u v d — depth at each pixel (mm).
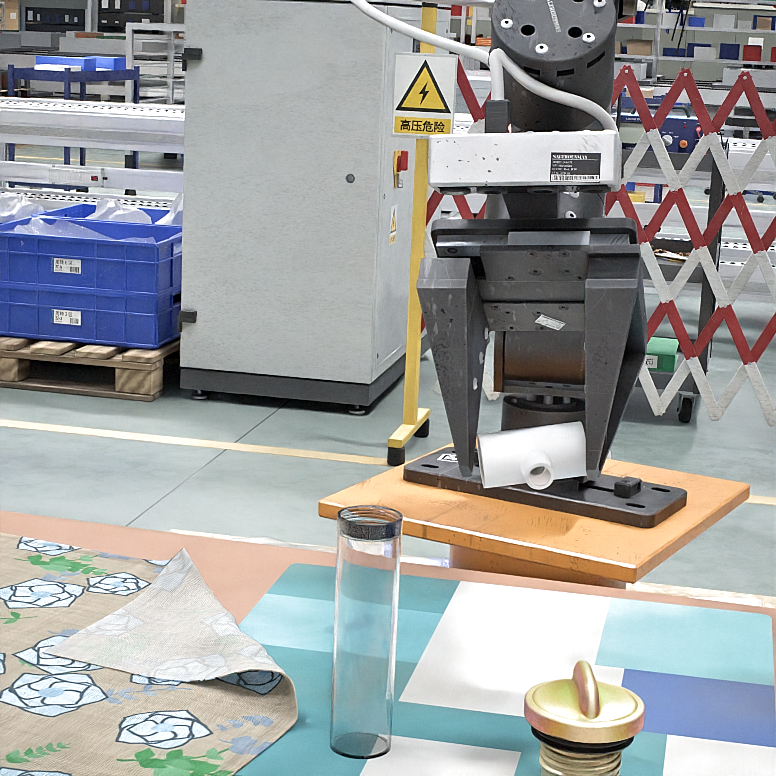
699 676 848
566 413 1116
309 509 3991
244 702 789
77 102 7545
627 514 1089
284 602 928
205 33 4796
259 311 4934
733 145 6785
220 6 4770
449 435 4758
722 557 3763
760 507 4172
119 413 4844
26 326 5144
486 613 925
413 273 4457
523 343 1090
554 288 831
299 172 4819
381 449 4572
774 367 5928
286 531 3815
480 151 782
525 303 844
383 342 5032
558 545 1041
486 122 792
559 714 699
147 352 5031
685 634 906
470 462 819
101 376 5314
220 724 763
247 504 4010
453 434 815
